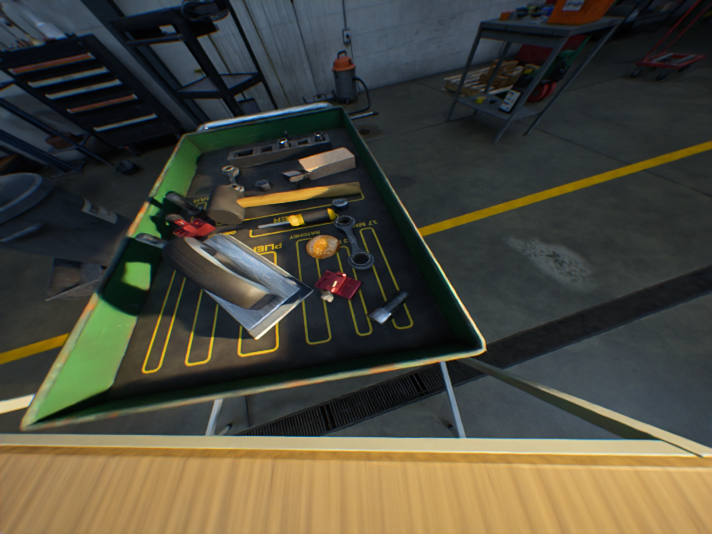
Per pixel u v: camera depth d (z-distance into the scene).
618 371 0.787
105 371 0.213
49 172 2.411
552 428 0.717
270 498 0.151
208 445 0.189
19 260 1.550
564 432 0.708
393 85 2.839
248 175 0.423
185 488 0.159
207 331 0.237
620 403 0.735
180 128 2.499
